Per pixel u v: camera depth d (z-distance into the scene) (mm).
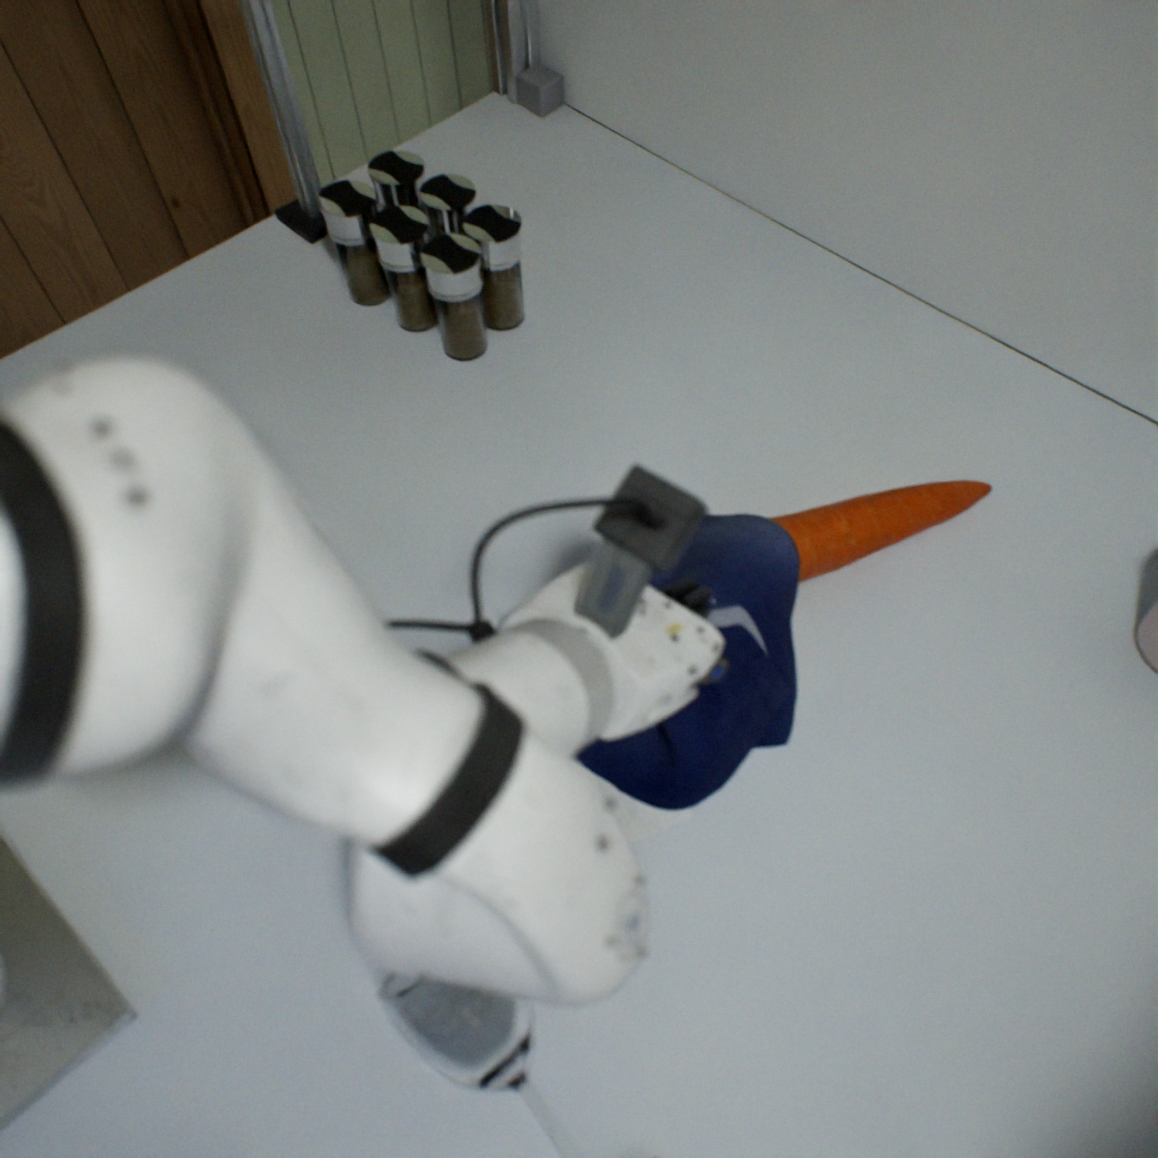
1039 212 911
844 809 766
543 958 433
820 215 1082
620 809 771
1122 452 939
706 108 1106
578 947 440
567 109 1256
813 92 1000
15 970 713
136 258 2138
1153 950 709
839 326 1040
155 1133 671
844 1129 657
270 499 363
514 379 1017
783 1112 662
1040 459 938
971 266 991
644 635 607
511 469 955
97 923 742
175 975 721
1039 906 725
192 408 343
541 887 419
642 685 573
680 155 1175
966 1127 656
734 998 698
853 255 1083
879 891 733
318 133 2155
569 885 430
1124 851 744
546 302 1076
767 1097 667
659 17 1080
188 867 761
